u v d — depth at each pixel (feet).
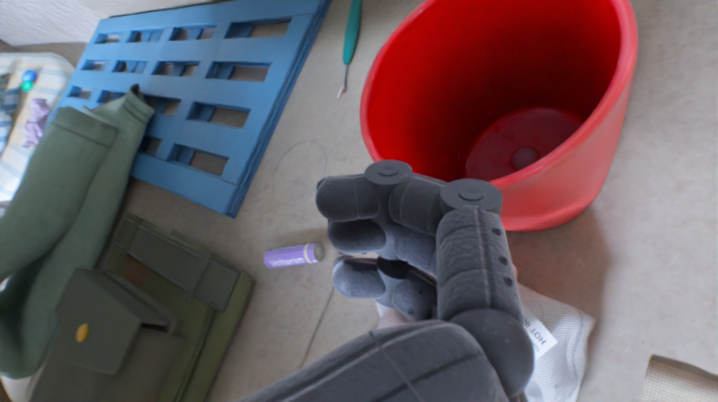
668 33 0.747
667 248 0.646
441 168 0.787
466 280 0.303
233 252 1.214
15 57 3.998
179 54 1.734
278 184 1.200
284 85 1.284
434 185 0.406
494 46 0.711
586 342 0.607
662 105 0.714
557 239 0.737
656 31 0.759
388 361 0.233
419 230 0.421
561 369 0.590
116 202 1.606
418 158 0.725
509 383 0.258
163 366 1.105
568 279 0.707
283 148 1.240
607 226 0.701
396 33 0.669
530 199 0.539
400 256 0.482
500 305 0.285
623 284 0.663
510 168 0.797
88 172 1.571
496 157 0.822
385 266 0.512
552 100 0.780
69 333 1.227
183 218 1.414
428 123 0.768
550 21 0.626
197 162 1.480
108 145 1.598
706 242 0.623
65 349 1.237
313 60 1.296
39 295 1.569
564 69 0.694
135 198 1.646
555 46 0.663
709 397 0.563
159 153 1.553
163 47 1.846
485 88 0.784
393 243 0.487
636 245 0.670
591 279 0.689
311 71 1.284
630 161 0.713
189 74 1.732
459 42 0.706
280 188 1.190
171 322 1.116
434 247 0.453
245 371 1.041
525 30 0.667
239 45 1.483
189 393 1.057
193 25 1.761
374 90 0.673
